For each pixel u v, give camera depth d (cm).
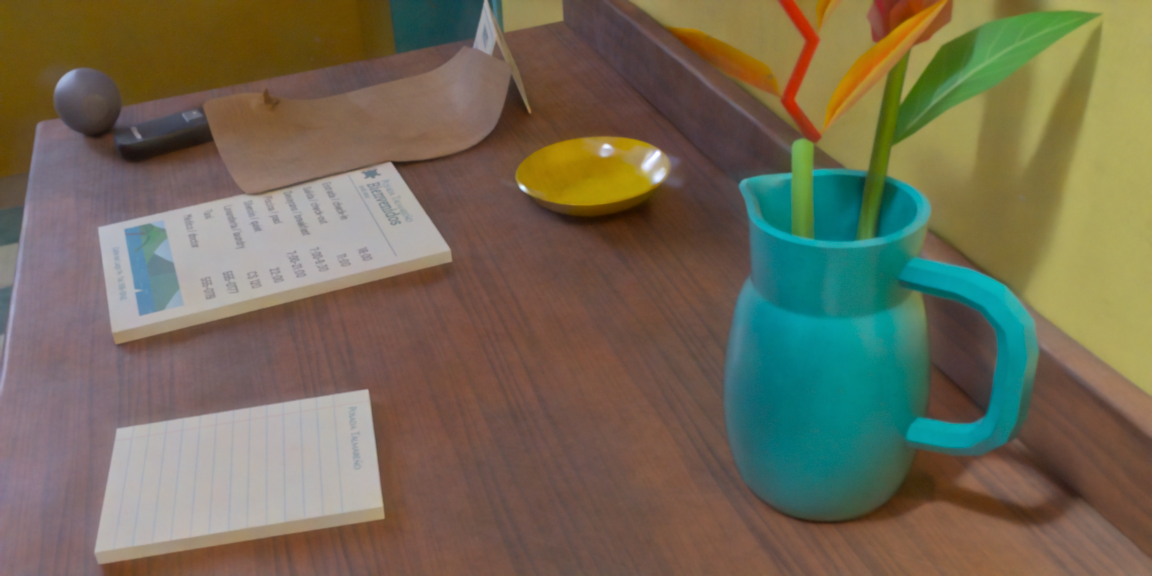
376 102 109.6
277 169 100.2
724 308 74.0
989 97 60.6
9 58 290.8
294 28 299.4
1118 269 54.4
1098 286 55.8
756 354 54.2
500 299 78.4
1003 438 50.7
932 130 65.9
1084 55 53.7
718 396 66.8
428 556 59.1
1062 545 54.6
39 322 84.0
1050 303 59.3
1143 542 53.3
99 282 87.8
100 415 73.3
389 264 82.5
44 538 64.3
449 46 119.9
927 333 53.5
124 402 74.2
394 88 111.9
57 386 76.7
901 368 52.4
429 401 70.0
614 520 59.5
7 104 296.2
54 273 90.0
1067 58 54.8
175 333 80.3
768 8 81.6
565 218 86.5
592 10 111.1
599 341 72.8
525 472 63.5
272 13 296.6
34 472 69.3
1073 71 54.6
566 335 73.9
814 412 53.2
